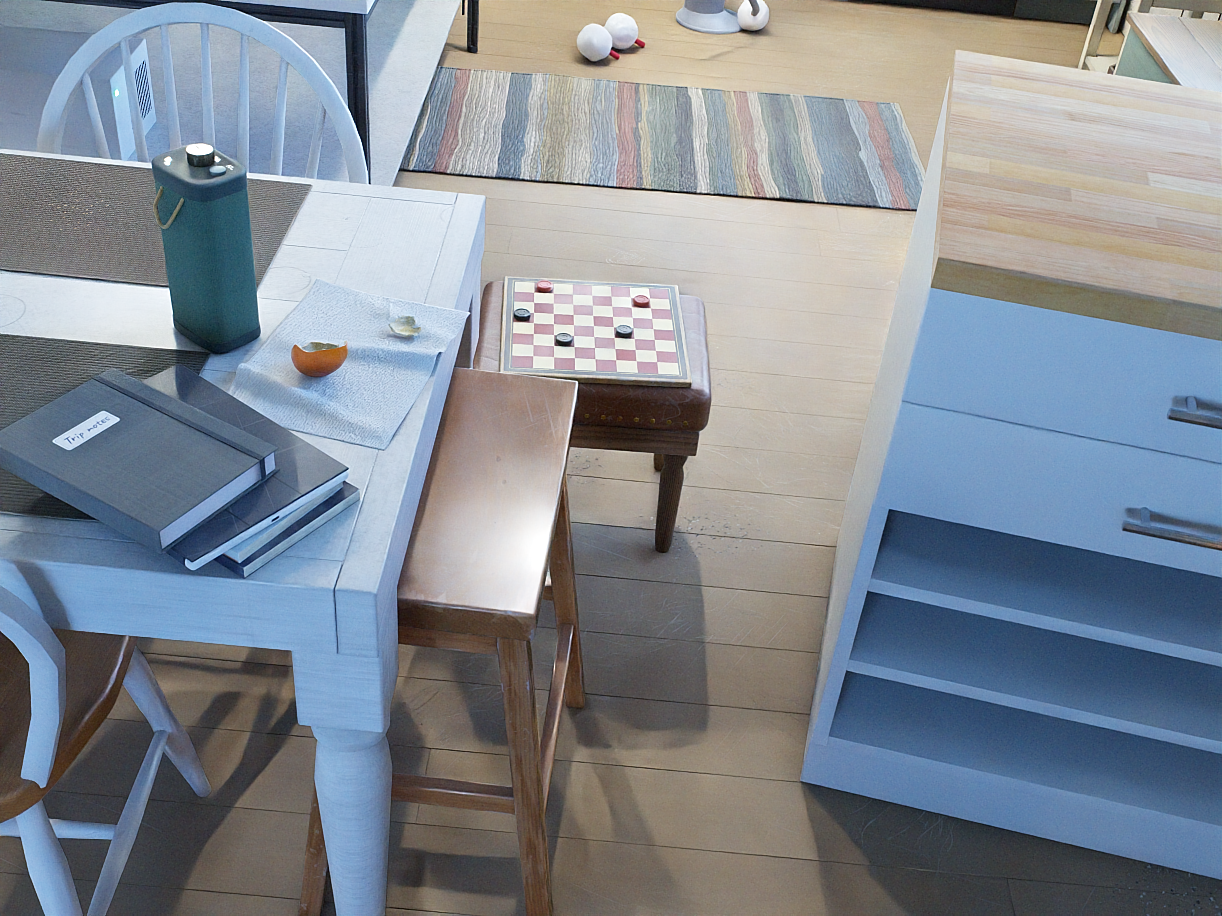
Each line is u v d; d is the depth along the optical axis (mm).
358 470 1355
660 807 1988
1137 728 1800
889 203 3632
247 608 1238
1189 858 1955
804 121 4021
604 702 2142
